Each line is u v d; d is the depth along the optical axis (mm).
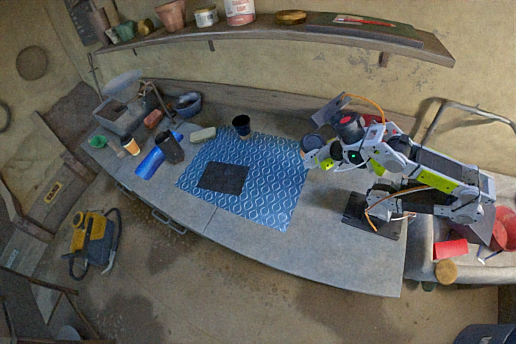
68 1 771
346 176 739
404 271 660
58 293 687
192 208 657
